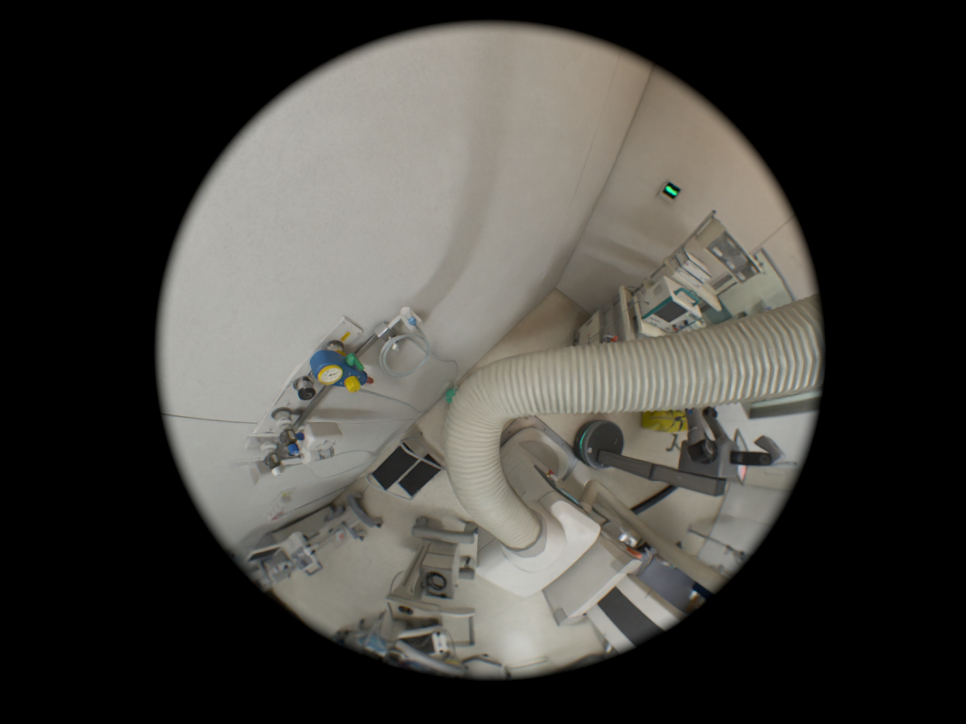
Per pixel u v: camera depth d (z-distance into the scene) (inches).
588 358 8.06
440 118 5.65
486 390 10.19
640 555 15.80
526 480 23.88
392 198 9.22
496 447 10.85
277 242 4.89
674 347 5.44
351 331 14.70
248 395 6.87
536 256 38.89
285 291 7.18
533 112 7.76
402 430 55.84
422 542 34.79
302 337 10.44
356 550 35.33
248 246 3.37
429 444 59.78
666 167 16.26
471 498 8.98
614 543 11.14
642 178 23.21
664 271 37.67
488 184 14.05
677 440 56.96
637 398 6.37
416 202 10.95
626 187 28.55
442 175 10.25
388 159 6.48
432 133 6.48
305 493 22.51
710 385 3.86
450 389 58.07
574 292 78.75
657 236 32.29
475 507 8.89
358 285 12.69
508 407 9.85
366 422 30.46
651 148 15.09
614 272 54.32
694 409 19.46
